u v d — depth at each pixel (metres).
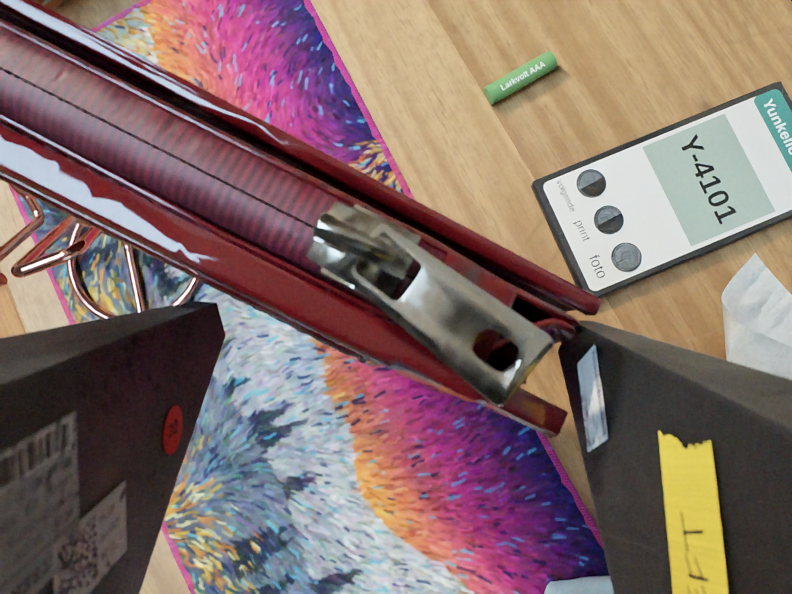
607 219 0.290
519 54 0.315
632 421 0.087
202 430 0.297
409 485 0.287
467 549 0.282
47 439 0.060
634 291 0.295
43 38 0.110
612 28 0.314
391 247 0.081
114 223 0.091
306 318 0.093
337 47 0.322
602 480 0.097
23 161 0.090
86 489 0.069
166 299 0.307
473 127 0.311
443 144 0.311
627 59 0.311
